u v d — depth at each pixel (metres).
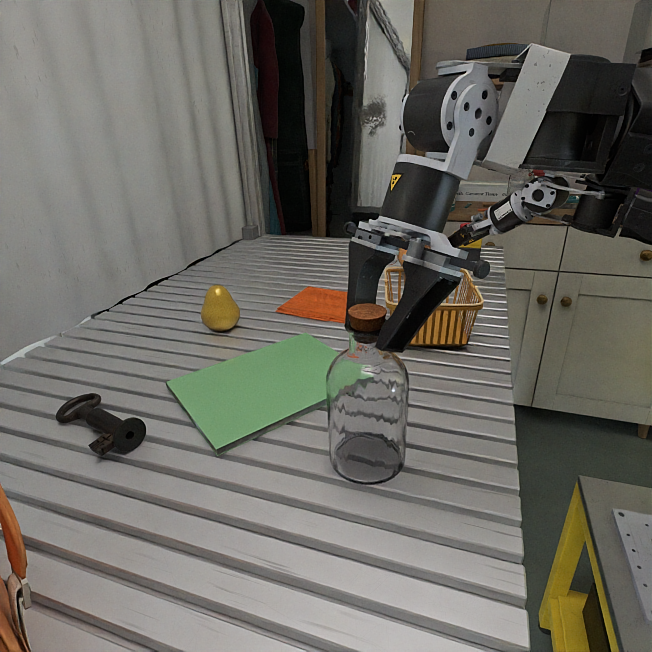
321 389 0.559
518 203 0.745
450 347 0.667
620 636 0.598
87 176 0.786
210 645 0.301
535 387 1.623
